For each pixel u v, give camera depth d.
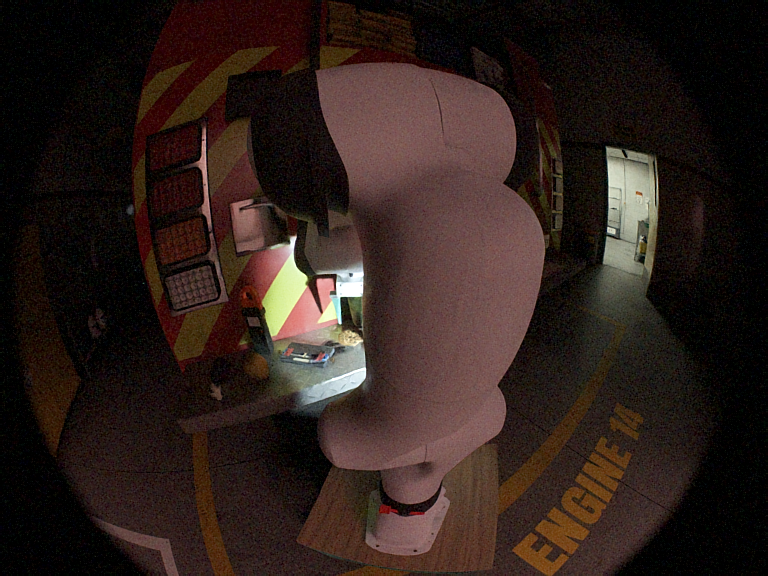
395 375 0.137
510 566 0.315
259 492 0.695
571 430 0.819
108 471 0.364
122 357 1.409
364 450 0.228
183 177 0.483
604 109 1.944
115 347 1.537
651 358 0.990
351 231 0.511
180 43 0.264
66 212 0.884
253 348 0.765
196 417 0.460
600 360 1.202
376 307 0.125
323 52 0.548
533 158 0.144
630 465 0.444
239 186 0.609
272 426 1.065
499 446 0.876
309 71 0.097
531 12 1.481
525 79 1.010
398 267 0.104
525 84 1.021
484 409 0.265
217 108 0.478
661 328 1.230
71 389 0.603
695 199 0.923
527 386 1.188
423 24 0.802
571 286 2.374
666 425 0.459
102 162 1.579
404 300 0.107
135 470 0.513
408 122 0.108
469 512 0.371
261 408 0.549
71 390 0.598
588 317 1.724
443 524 0.354
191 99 0.415
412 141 0.113
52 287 0.690
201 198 0.533
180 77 0.350
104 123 1.199
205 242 0.579
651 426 0.542
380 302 0.121
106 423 0.673
